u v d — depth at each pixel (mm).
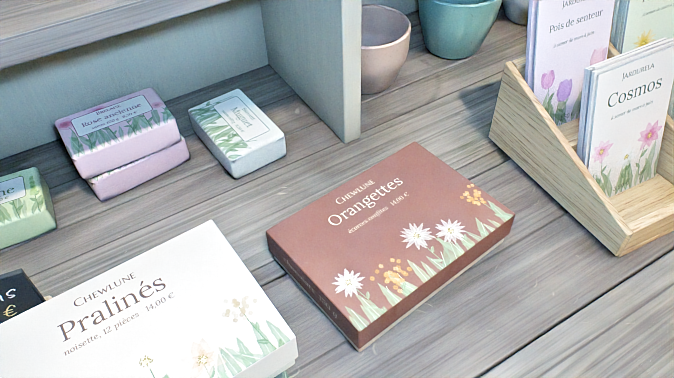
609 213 404
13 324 318
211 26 540
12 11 314
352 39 439
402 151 456
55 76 491
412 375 362
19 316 322
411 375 362
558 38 436
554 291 402
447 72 586
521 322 386
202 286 332
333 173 489
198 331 312
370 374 363
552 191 452
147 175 481
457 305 396
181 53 541
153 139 459
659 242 429
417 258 383
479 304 396
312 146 514
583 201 424
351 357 371
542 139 441
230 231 448
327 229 403
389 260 382
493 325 385
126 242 443
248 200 470
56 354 305
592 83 391
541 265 417
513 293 402
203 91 575
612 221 404
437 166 443
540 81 448
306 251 390
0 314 373
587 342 375
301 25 490
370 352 373
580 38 446
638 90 410
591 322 385
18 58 306
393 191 426
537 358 368
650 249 425
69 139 444
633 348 371
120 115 463
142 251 436
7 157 514
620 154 435
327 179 484
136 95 481
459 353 371
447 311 393
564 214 450
